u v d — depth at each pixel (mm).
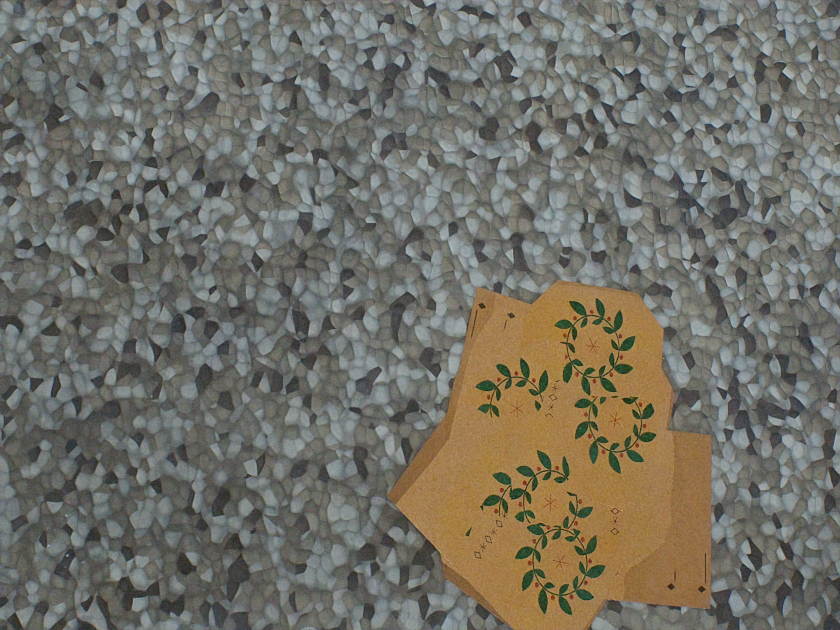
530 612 589
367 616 586
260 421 603
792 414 618
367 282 620
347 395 608
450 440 605
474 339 616
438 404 609
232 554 588
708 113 650
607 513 601
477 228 630
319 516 594
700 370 620
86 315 609
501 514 598
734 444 613
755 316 628
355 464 601
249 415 603
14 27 639
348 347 613
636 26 658
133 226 620
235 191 627
